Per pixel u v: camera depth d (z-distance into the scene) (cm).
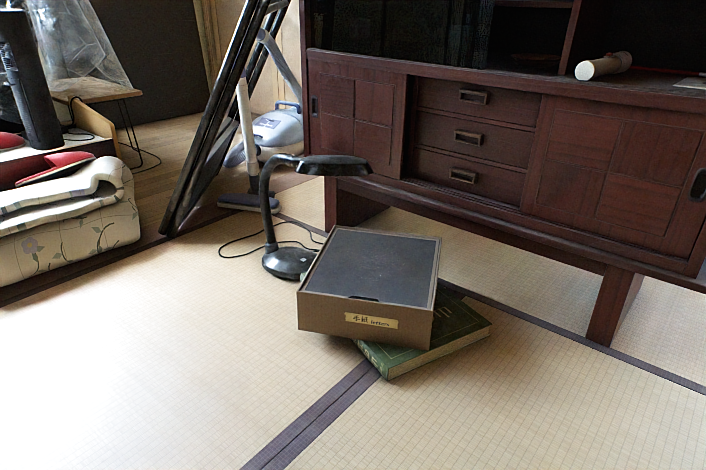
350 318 105.4
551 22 125.3
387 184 134.7
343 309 104.7
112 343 111.1
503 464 85.1
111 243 141.8
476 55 130.1
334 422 92.2
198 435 89.3
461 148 121.7
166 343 111.3
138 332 114.6
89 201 141.5
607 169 99.1
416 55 128.9
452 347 109.7
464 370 105.0
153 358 106.9
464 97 116.3
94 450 86.5
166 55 273.2
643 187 96.1
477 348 111.3
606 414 95.4
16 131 176.5
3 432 89.9
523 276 139.0
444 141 124.0
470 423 92.6
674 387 102.3
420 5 145.9
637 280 114.9
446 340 108.1
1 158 150.9
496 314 122.8
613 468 85.1
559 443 89.2
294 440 88.5
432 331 110.7
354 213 161.8
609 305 108.3
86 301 125.2
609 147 97.3
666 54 112.9
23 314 120.2
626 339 115.5
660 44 113.0
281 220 168.5
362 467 83.9
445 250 151.6
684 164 90.5
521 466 84.8
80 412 93.9
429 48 142.1
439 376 103.3
